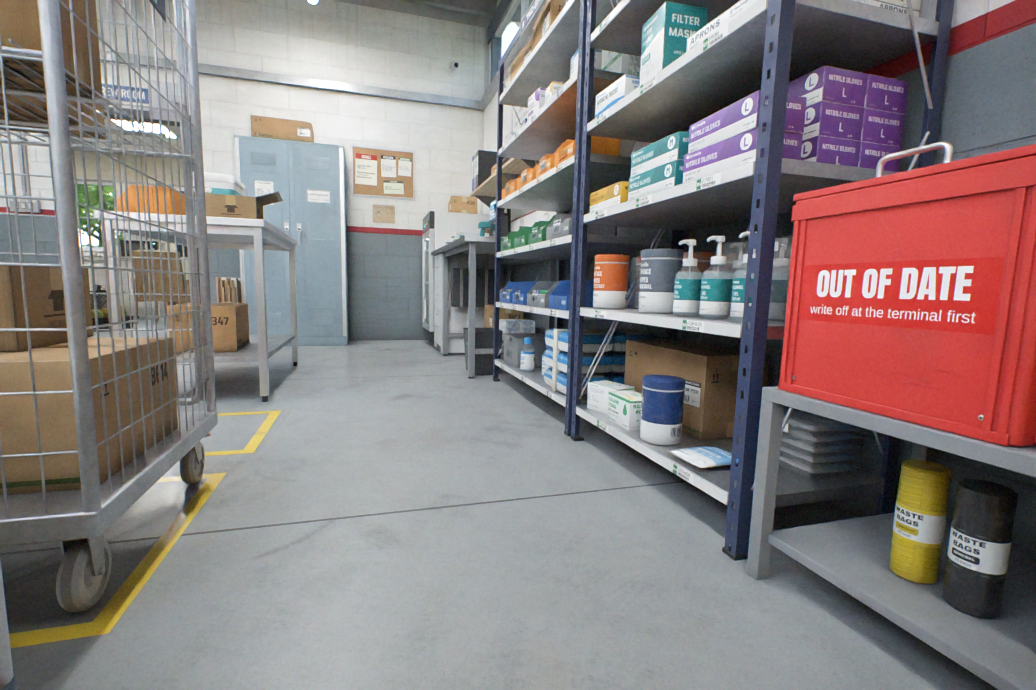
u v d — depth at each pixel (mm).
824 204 864
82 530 809
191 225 1379
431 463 1643
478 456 1721
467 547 1118
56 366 861
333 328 4701
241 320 2684
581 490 1450
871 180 789
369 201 5072
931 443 697
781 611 918
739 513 1075
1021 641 706
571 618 885
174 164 8190
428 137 5160
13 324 929
